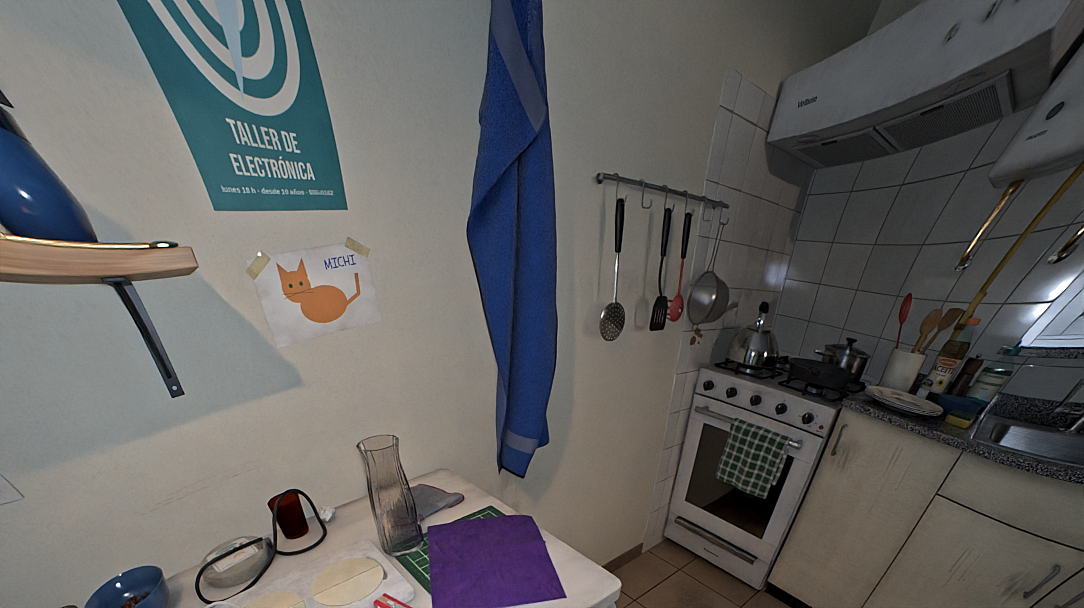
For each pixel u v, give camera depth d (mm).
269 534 810
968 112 883
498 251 700
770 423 1343
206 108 430
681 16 704
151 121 415
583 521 1535
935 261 1110
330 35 458
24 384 457
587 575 698
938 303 1149
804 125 932
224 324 569
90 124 397
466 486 931
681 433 1629
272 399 686
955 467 974
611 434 1361
